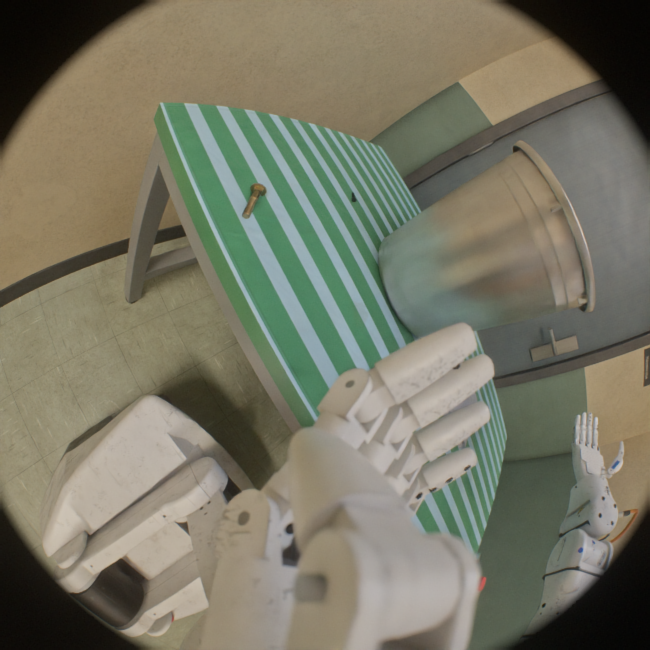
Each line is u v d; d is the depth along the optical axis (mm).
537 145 589
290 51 367
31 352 491
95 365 655
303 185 404
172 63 264
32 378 476
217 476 414
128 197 562
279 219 344
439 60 503
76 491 292
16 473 325
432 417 80
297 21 281
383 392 70
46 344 539
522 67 453
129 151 415
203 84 361
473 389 79
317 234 390
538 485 867
